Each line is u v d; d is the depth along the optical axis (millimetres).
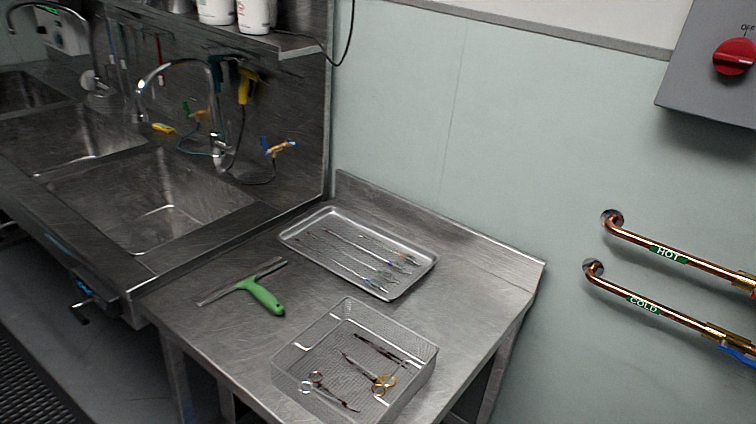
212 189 1713
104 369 2043
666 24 925
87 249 1283
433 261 1358
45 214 1400
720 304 1053
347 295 1217
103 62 2223
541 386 1442
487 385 1473
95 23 2134
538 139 1164
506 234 1318
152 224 1823
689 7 895
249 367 1007
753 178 932
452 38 1201
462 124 1274
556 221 1215
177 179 1842
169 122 2016
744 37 793
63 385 1962
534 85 1121
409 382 923
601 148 1083
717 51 805
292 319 1132
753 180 933
